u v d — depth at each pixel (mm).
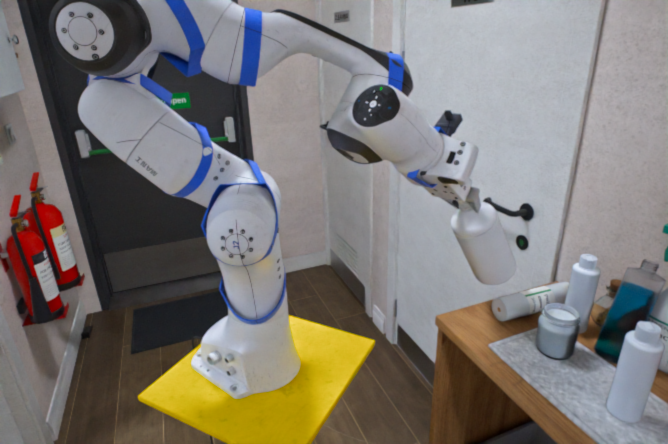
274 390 800
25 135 2114
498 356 834
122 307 2674
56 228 1826
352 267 2690
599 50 970
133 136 620
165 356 2240
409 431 1768
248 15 613
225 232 612
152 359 2221
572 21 1022
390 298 2200
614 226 1008
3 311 1531
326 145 2761
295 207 2901
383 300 2326
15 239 1531
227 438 704
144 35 570
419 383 2015
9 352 1485
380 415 1848
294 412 751
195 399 784
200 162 658
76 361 2220
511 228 1331
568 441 655
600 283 1068
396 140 606
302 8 2479
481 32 1309
